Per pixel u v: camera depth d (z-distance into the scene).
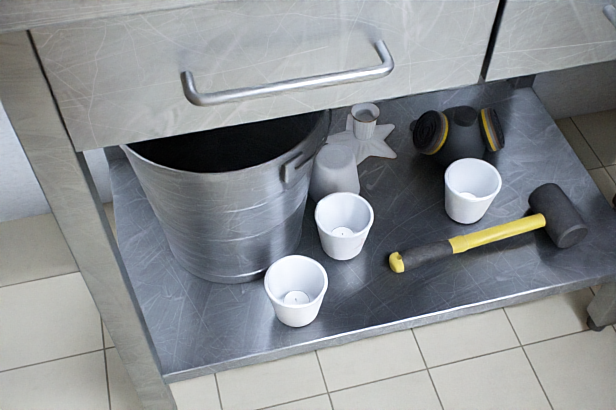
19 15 0.457
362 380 1.203
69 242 0.692
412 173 1.220
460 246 1.096
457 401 1.184
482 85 1.360
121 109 0.559
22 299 1.286
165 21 0.506
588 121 1.594
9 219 1.389
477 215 1.131
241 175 0.832
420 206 1.176
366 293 1.072
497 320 1.279
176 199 0.891
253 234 0.966
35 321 1.259
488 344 1.249
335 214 1.113
